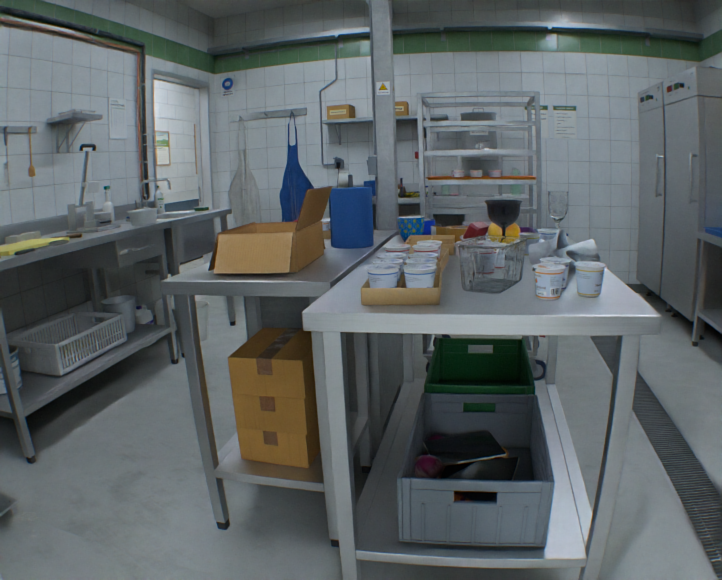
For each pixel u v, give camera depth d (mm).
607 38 4185
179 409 2571
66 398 2647
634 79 4223
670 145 3515
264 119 4924
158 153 6375
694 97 2948
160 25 3881
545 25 4139
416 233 1917
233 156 5059
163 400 2676
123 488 1830
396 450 1685
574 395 2590
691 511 1540
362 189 1841
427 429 1666
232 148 5044
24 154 2605
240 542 1565
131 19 3478
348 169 4888
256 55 4796
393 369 2302
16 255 1904
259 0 4382
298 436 1566
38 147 2718
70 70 2910
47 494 1721
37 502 1657
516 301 1072
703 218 3062
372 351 1954
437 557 1160
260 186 5076
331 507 1514
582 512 1277
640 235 4431
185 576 1379
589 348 3262
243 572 1420
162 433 2306
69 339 2374
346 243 1869
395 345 2350
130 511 1686
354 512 1192
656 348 3166
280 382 1532
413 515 1193
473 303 1070
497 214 1506
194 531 1607
